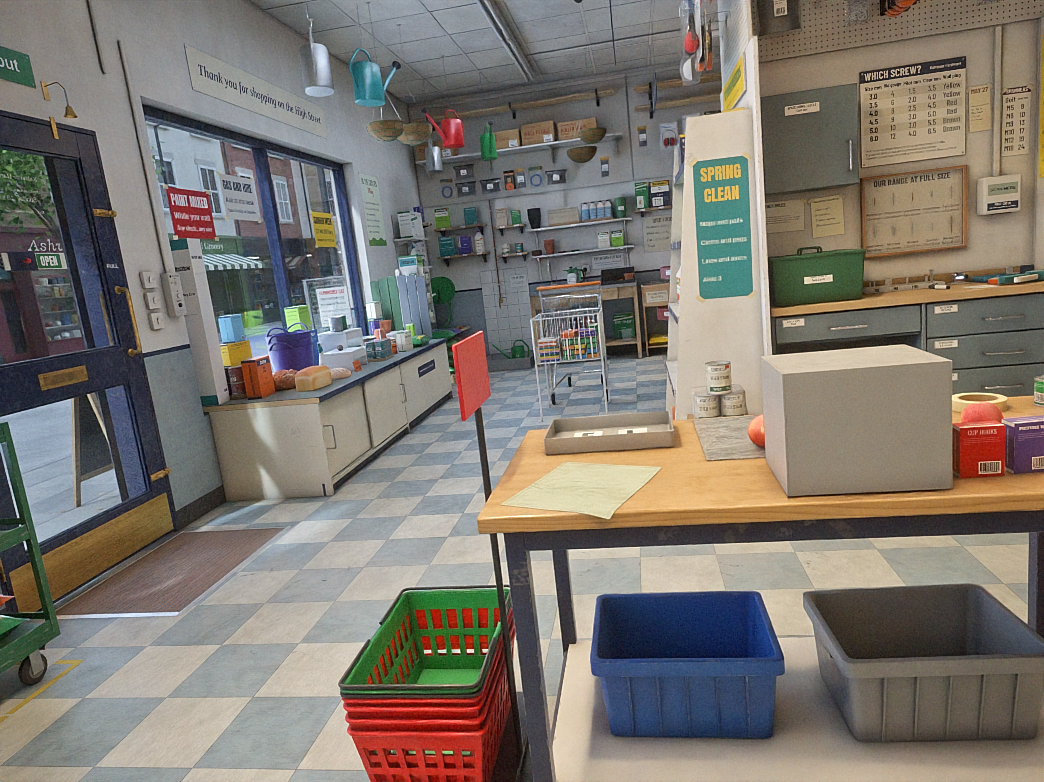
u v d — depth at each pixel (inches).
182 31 163.65
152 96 151.30
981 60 125.60
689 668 56.25
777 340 124.06
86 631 106.43
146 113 154.85
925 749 54.59
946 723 54.64
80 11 133.10
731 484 50.48
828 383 44.78
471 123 326.20
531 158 324.99
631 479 53.91
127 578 124.83
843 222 134.13
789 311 122.27
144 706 84.78
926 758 53.68
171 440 148.28
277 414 158.93
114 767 74.19
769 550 107.65
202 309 158.34
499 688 63.24
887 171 131.40
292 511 152.51
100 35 137.68
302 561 123.98
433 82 297.52
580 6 226.70
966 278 129.76
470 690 56.54
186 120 168.75
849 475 45.70
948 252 132.45
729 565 104.15
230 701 83.73
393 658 68.93
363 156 269.49
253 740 75.96
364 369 196.47
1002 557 97.60
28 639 90.88
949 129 128.11
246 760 72.85
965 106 127.03
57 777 73.68
